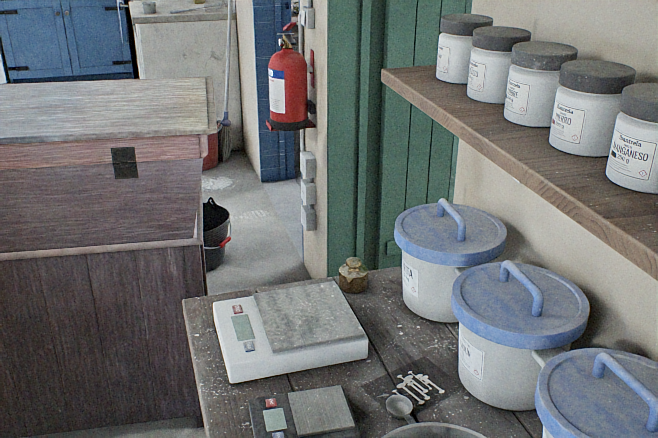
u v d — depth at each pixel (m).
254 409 1.027
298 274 3.080
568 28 1.079
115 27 5.818
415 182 2.638
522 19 1.199
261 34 3.649
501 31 1.023
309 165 2.710
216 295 1.355
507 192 1.320
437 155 2.615
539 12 1.148
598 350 0.937
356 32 2.352
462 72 1.120
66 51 5.782
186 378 2.120
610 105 0.804
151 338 2.033
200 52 4.154
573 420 0.819
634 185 0.740
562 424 0.810
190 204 1.866
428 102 1.046
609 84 0.793
